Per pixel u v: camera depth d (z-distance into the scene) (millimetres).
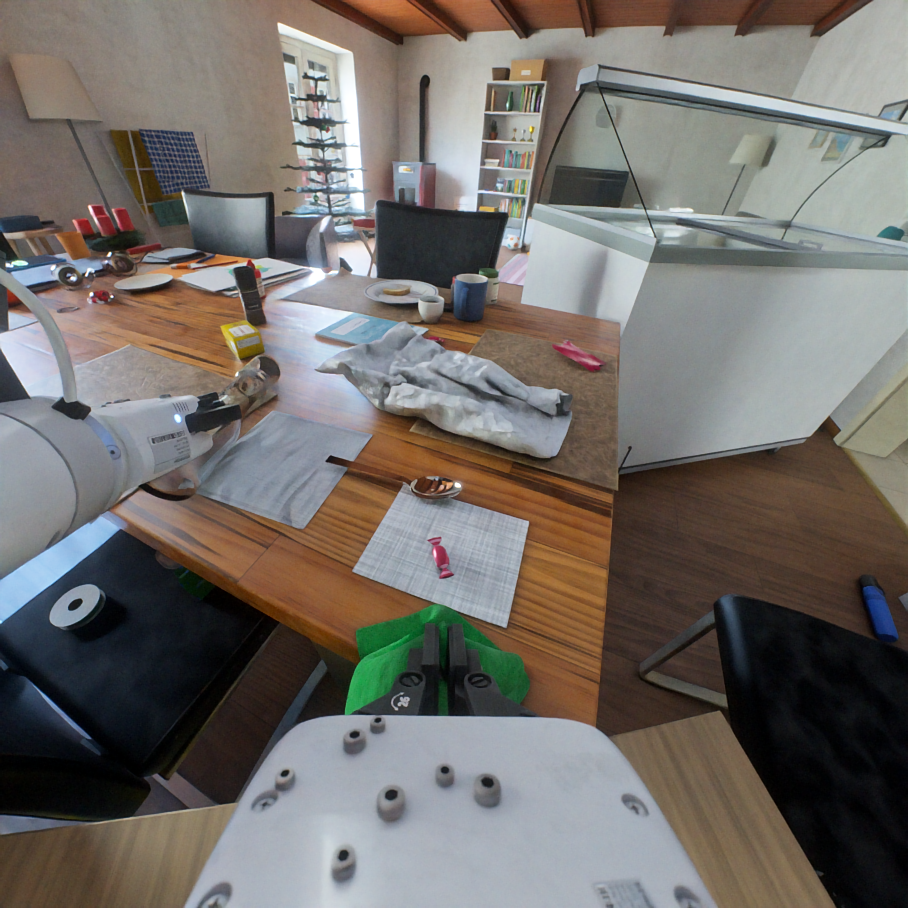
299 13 3231
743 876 299
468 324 852
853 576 1194
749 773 356
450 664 139
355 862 58
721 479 1560
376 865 58
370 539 380
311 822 66
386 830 64
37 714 437
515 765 81
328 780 76
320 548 368
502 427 447
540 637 308
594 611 328
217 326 796
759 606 630
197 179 2560
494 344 768
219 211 1283
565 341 750
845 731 477
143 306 885
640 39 3742
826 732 476
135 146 2386
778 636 582
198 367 648
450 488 424
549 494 441
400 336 633
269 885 55
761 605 631
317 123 2966
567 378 667
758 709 509
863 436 1724
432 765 81
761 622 604
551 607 330
